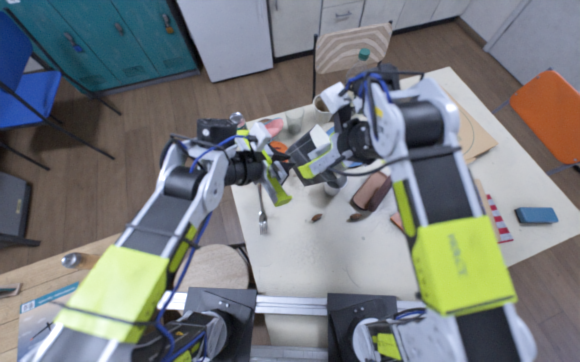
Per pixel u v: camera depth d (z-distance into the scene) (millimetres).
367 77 257
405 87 1017
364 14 1948
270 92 1969
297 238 730
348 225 750
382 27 1110
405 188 222
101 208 1511
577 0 1598
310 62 2136
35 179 1591
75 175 1609
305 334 622
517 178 834
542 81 1019
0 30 1090
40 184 1576
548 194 809
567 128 972
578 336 1253
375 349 401
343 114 362
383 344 354
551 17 1745
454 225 210
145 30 1592
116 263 242
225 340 513
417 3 2035
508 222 764
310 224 749
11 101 1322
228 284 921
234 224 1482
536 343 1236
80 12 1395
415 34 2338
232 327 568
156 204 292
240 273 939
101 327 208
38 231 1442
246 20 1613
